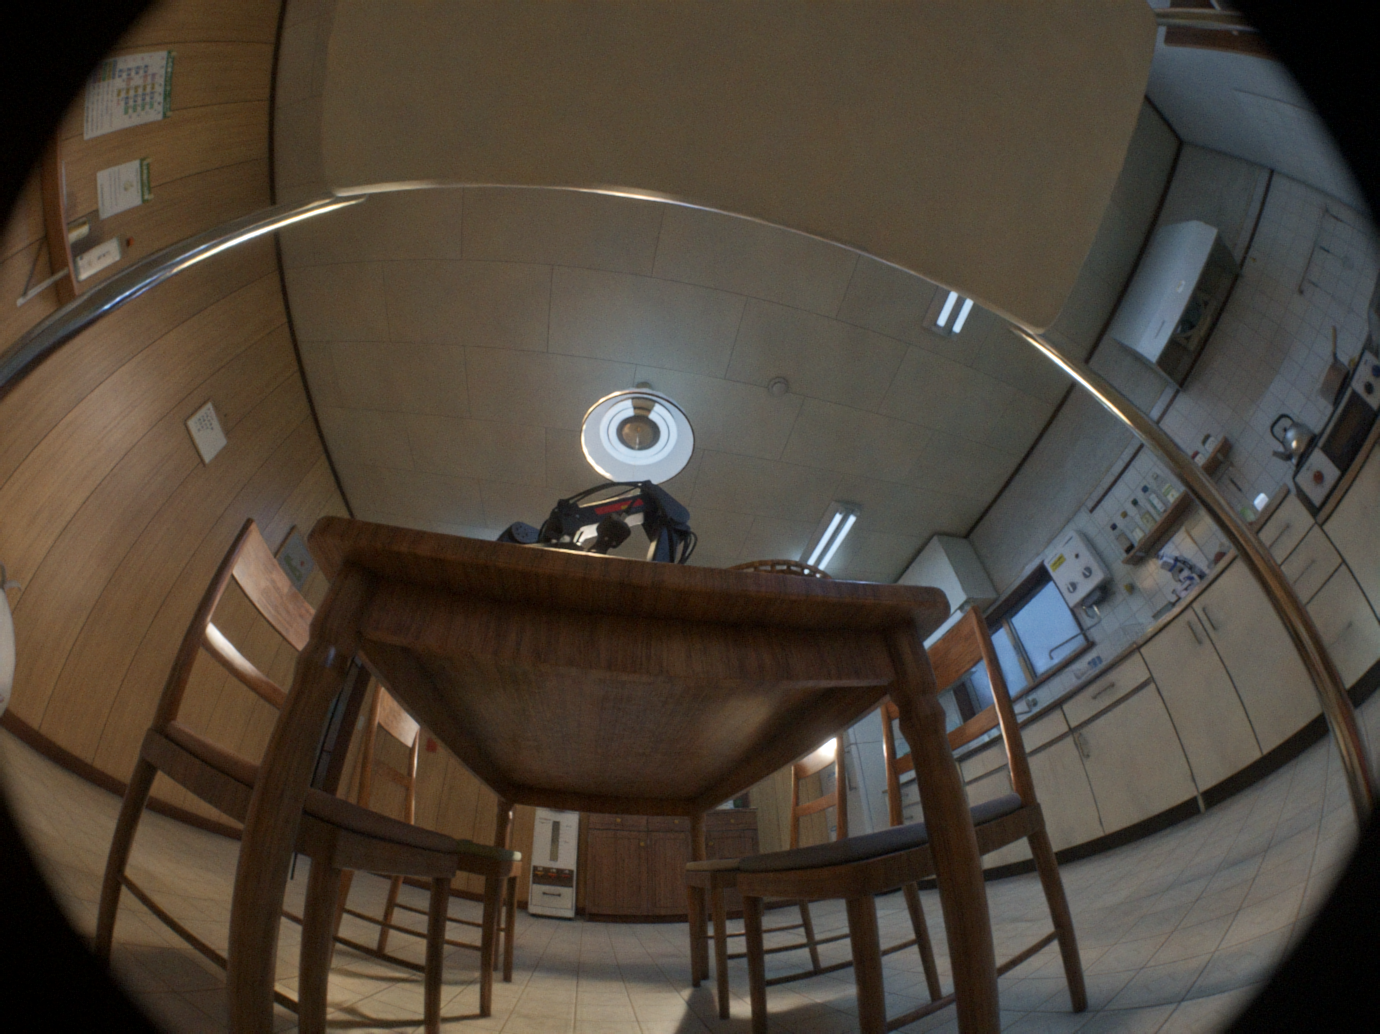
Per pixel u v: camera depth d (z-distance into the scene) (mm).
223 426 1305
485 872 719
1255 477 859
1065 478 2153
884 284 1780
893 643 504
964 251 241
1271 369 703
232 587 1452
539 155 199
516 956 991
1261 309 684
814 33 145
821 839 3041
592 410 1693
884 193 219
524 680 603
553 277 1737
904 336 1967
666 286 1804
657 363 2079
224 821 1034
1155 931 234
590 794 1325
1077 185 184
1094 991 195
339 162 170
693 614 476
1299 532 474
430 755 2893
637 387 2137
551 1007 579
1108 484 1814
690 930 963
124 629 702
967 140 182
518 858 988
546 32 141
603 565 437
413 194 1356
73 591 447
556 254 1662
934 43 137
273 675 1754
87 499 530
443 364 1985
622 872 2311
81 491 497
